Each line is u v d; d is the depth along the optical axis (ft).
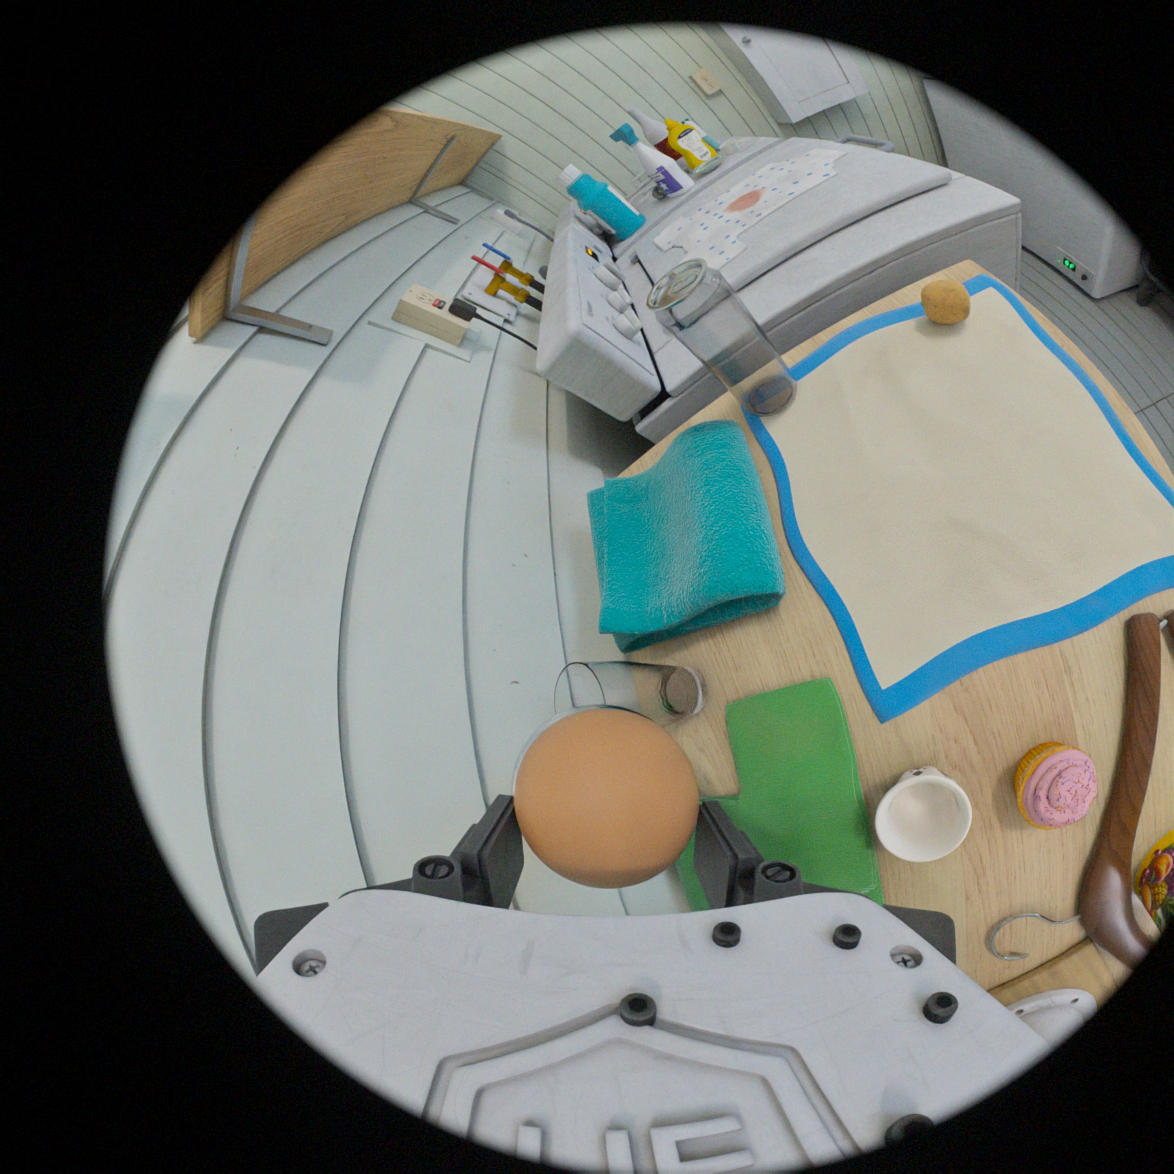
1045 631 0.537
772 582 0.848
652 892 0.983
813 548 0.947
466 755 0.752
